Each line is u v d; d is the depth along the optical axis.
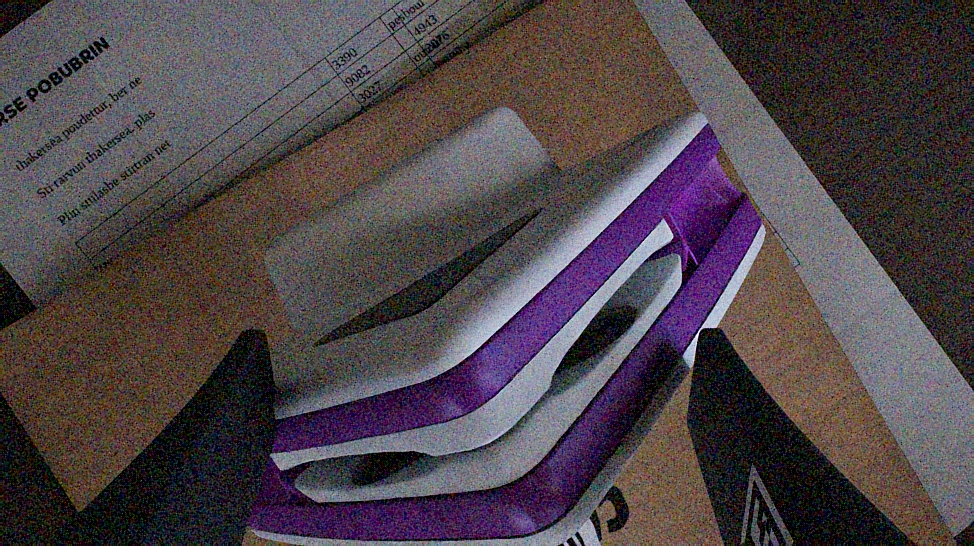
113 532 0.083
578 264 0.118
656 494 0.246
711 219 0.160
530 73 0.239
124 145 0.239
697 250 0.149
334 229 0.157
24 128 0.237
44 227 0.238
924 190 0.257
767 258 0.242
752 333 0.242
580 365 0.120
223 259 0.232
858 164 0.255
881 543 0.082
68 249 0.238
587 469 0.107
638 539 0.245
